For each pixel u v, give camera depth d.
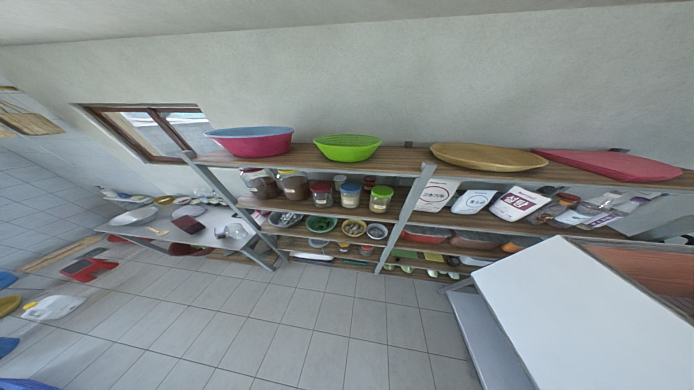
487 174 0.489
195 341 1.083
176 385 0.911
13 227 1.519
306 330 1.140
